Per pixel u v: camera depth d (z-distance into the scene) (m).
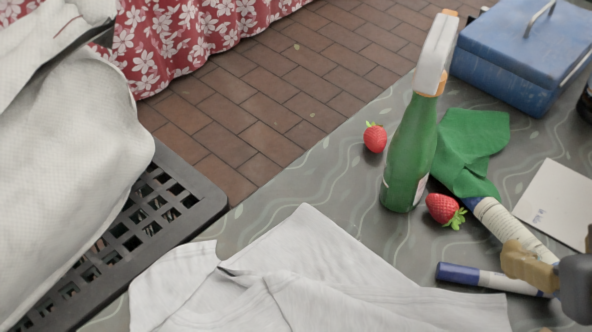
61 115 0.605
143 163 0.697
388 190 0.623
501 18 0.803
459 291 0.574
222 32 2.239
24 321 1.096
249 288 0.560
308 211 0.631
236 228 0.628
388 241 0.618
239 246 0.611
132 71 1.990
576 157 0.713
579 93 0.805
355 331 0.527
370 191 0.668
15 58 0.524
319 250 0.602
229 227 0.629
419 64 0.495
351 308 0.537
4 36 0.543
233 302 0.557
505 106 0.781
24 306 0.615
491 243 0.617
